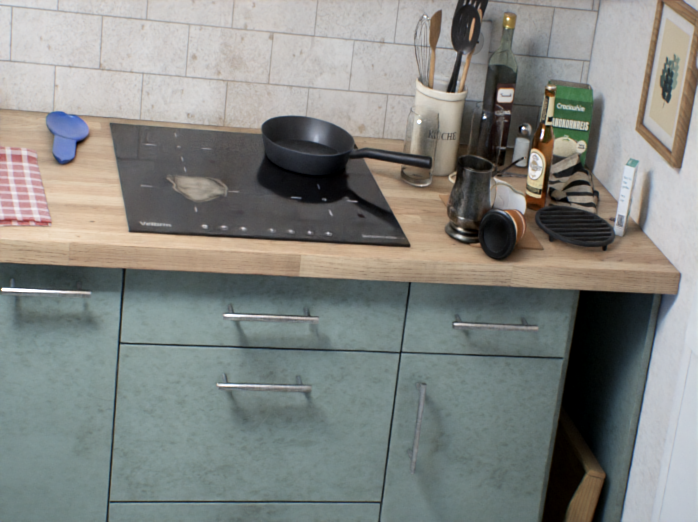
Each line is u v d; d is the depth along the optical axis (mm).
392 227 2977
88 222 2778
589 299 3424
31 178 2897
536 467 3148
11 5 3146
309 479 3023
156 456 2921
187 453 2935
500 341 3027
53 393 2824
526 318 3025
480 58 3433
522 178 3367
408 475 3078
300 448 2994
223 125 3344
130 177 2981
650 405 3154
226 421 2934
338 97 3389
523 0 3423
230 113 3338
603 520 3315
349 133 3424
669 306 3083
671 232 3085
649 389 3161
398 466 3065
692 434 2650
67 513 2914
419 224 3032
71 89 3234
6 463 2848
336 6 3318
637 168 3146
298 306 2891
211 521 2999
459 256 2923
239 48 3295
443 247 2949
